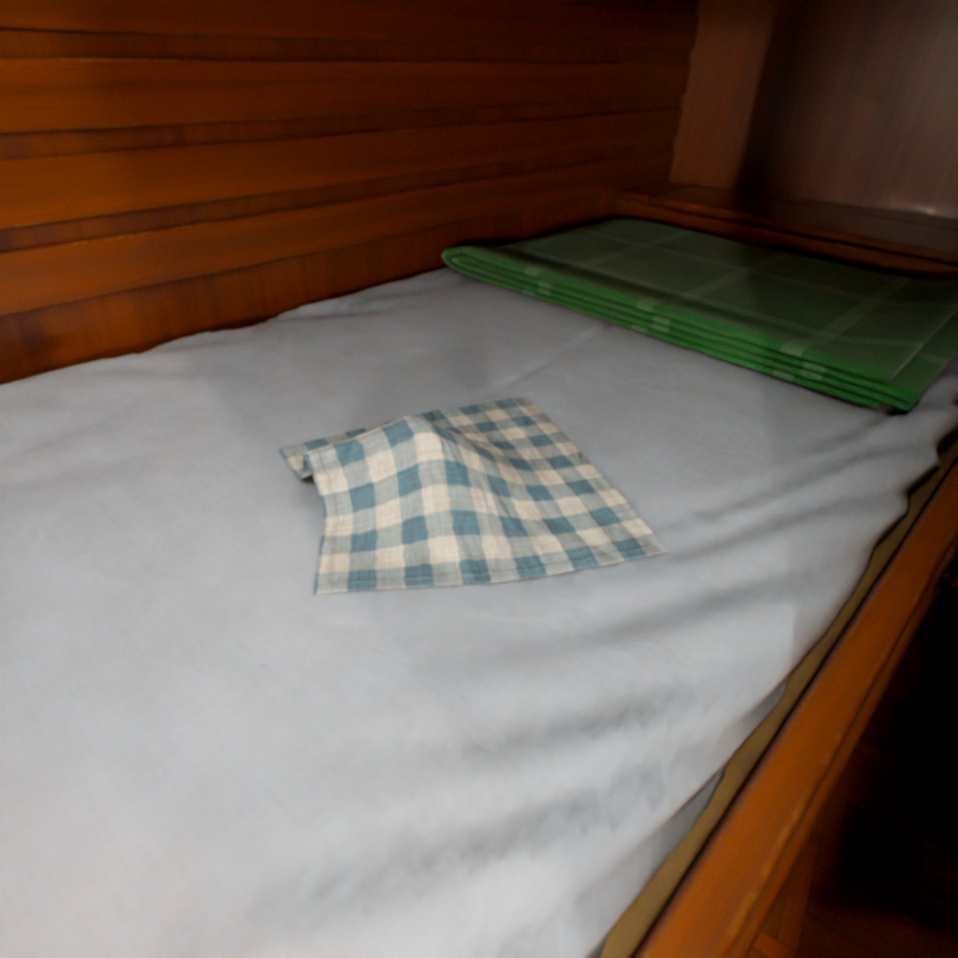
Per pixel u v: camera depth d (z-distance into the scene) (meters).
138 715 0.323
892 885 0.846
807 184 1.254
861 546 0.502
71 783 0.293
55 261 0.633
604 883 0.295
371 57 0.792
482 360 0.689
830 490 0.511
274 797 0.293
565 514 0.470
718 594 0.415
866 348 0.673
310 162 0.781
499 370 0.671
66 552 0.419
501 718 0.330
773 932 0.797
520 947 0.259
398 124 0.857
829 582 0.450
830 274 0.915
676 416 0.603
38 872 0.263
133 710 0.326
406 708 0.332
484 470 0.468
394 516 0.445
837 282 0.884
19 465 0.506
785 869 0.461
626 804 0.301
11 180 0.584
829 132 1.199
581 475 0.509
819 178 1.240
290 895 0.260
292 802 0.291
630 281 0.860
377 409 0.587
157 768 0.301
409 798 0.292
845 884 0.845
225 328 0.797
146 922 0.251
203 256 0.734
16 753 0.304
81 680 0.339
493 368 0.674
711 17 1.217
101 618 0.375
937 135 1.121
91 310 0.681
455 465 0.451
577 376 0.668
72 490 0.476
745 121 1.262
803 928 0.801
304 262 0.839
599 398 0.627
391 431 0.455
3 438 0.537
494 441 0.542
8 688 0.334
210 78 0.666
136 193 0.660
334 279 0.883
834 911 0.818
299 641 0.367
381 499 0.453
